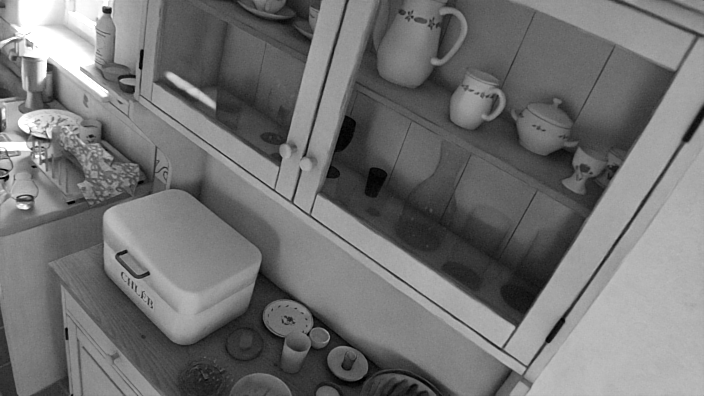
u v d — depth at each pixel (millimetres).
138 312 1259
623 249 654
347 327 1381
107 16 1528
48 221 1471
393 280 901
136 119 1233
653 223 867
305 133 922
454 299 837
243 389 1129
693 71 549
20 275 1480
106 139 1871
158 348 1188
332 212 939
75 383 1543
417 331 1240
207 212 1393
